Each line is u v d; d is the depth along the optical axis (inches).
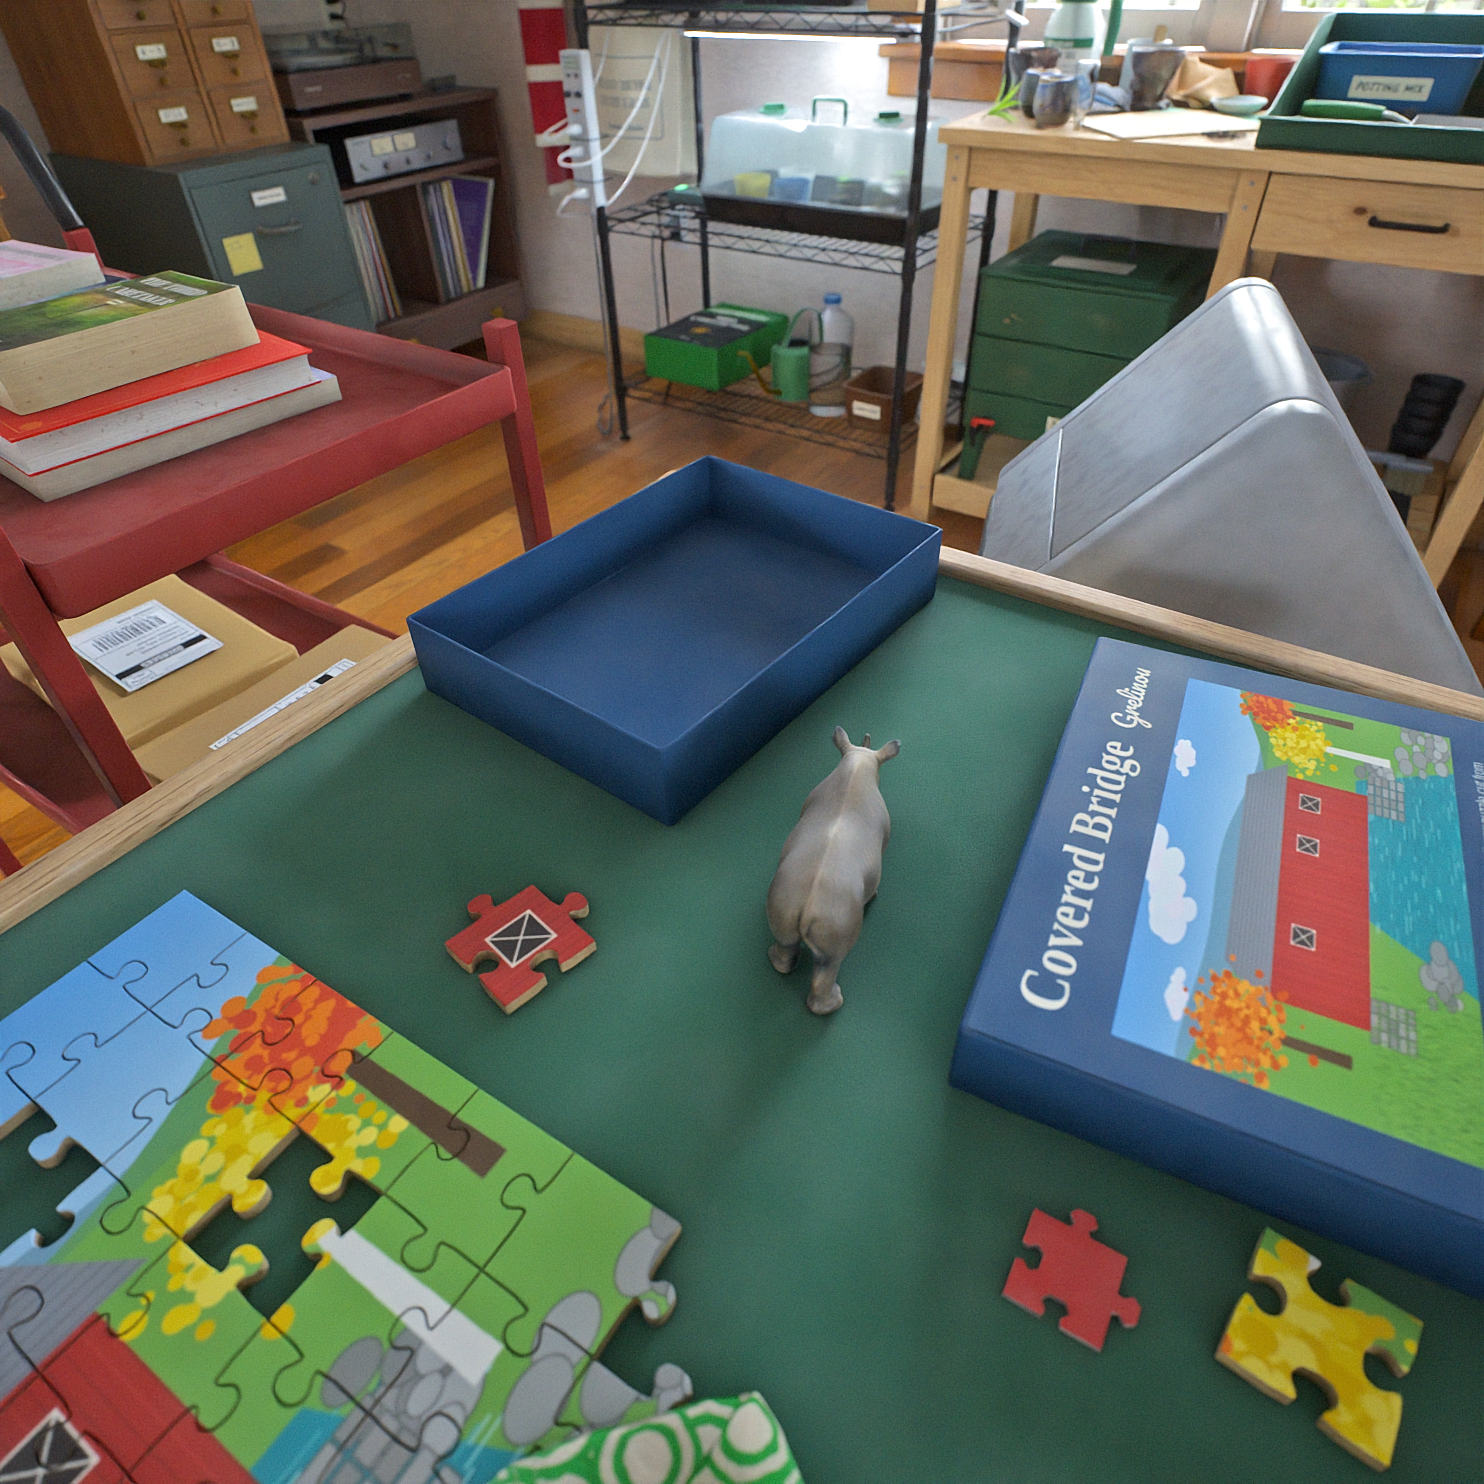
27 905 16.48
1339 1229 11.87
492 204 120.09
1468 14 64.67
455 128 110.60
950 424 104.42
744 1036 14.48
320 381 28.77
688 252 111.72
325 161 93.03
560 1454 10.09
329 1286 11.69
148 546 21.84
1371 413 82.80
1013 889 14.74
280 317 33.94
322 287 96.84
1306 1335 11.08
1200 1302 11.58
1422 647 25.76
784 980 15.23
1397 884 14.64
